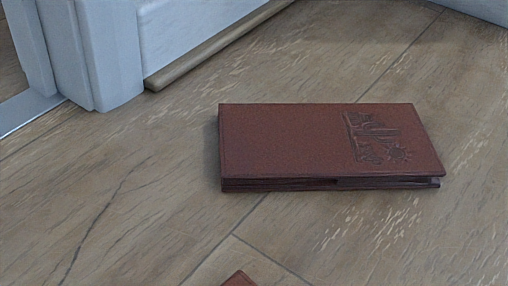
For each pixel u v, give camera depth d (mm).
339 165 412
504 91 535
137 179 410
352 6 648
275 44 570
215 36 548
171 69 499
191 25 508
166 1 462
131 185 405
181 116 470
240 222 386
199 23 518
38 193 393
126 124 457
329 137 436
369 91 518
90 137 442
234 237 376
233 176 396
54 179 405
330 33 596
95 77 438
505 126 492
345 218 396
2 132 436
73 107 469
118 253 359
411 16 639
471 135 479
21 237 363
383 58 564
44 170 411
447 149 462
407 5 660
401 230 391
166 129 456
